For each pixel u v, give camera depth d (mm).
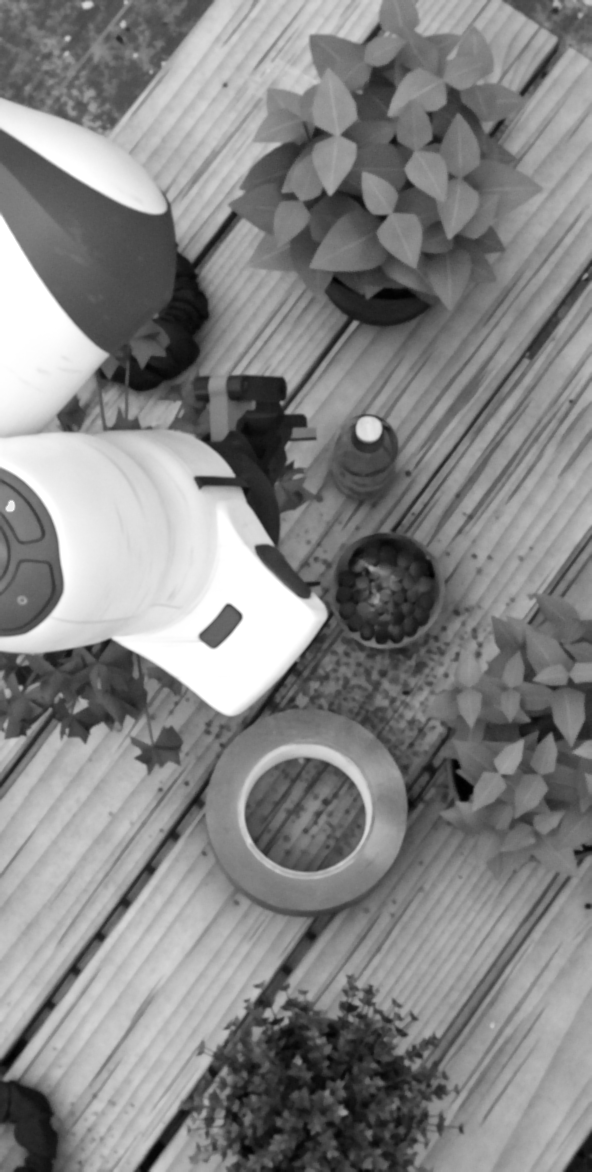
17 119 986
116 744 1557
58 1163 1502
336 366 1610
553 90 1652
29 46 2494
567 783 1346
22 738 1557
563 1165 1505
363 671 1568
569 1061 1518
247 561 1068
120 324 1000
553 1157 1505
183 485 1050
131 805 1549
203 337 1614
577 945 1533
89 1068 1514
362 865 1493
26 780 1551
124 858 1542
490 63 1389
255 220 1442
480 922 1535
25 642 971
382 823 1498
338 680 1567
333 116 1397
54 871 1539
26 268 975
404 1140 1421
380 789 1503
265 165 1464
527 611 1577
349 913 1536
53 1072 1514
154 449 1056
